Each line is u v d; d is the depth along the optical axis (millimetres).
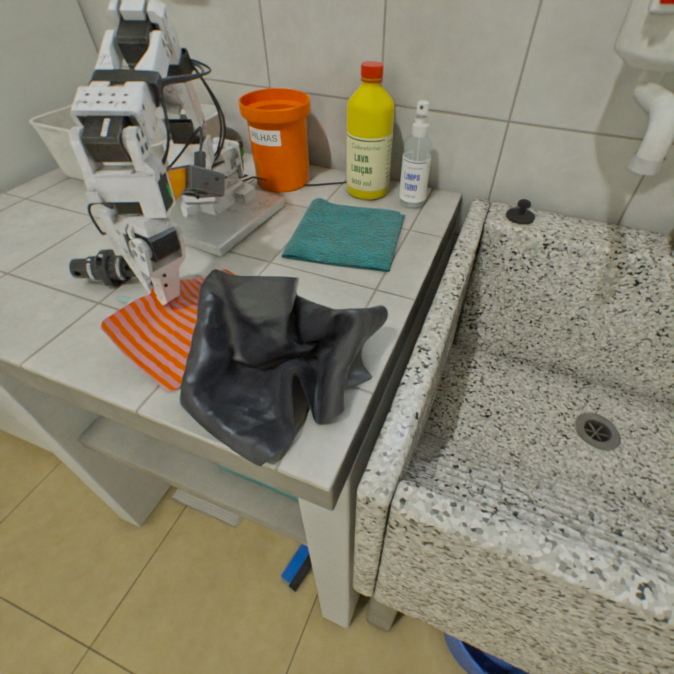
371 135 599
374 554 422
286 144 636
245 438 343
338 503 471
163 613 1016
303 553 1090
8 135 682
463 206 715
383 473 348
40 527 1153
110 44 379
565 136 589
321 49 631
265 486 791
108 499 1035
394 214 631
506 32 536
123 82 356
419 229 616
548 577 305
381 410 497
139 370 422
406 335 523
